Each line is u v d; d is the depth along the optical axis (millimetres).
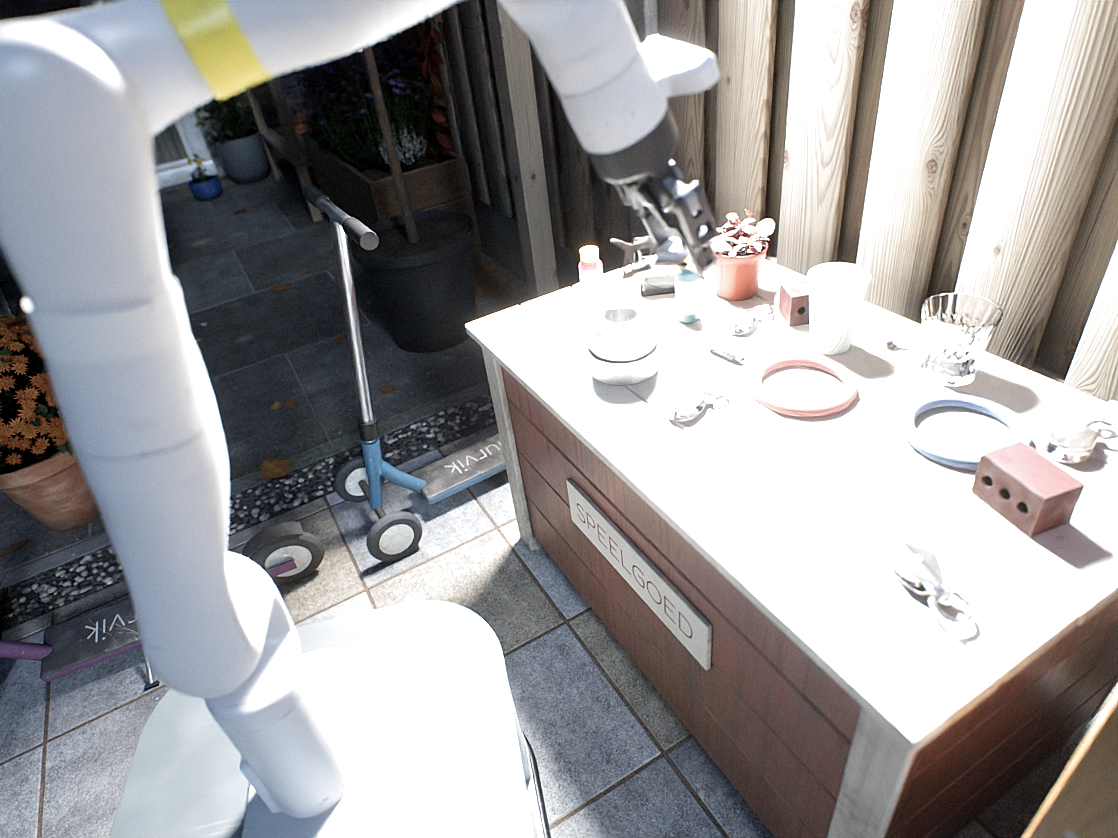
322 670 900
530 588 1368
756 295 1147
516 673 1217
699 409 904
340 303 2563
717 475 803
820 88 1111
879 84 1054
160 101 420
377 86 1834
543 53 502
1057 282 911
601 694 1165
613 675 1191
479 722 827
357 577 1445
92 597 1489
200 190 3837
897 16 958
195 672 568
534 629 1288
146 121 373
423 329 2117
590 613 1302
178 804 788
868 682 577
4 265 3420
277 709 650
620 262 1867
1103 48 769
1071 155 837
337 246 1215
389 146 1921
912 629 612
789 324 1045
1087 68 789
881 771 622
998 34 885
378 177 2484
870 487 759
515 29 1599
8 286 3165
